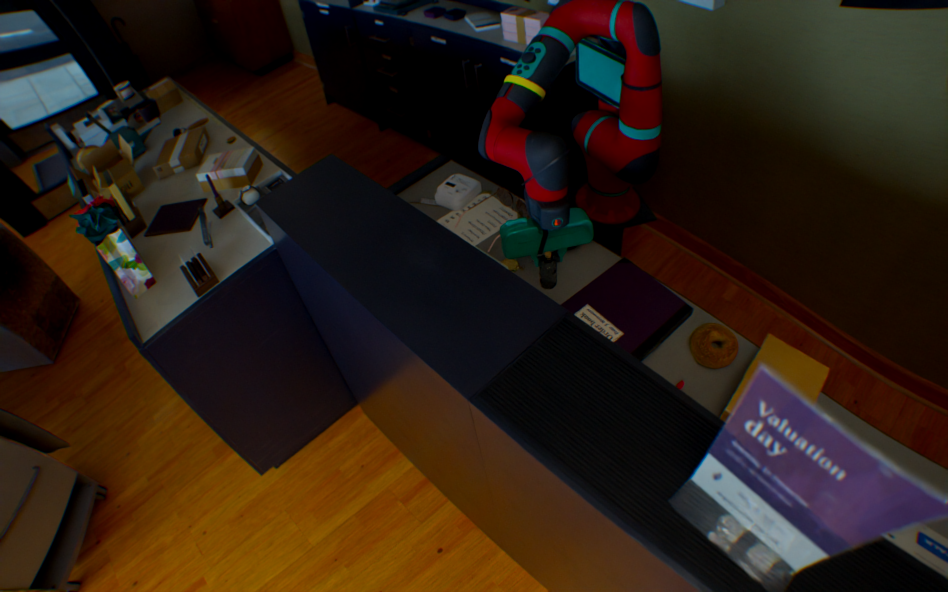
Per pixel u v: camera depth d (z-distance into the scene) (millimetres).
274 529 1813
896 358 1775
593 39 2050
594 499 733
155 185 1766
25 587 1511
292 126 3614
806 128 1573
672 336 1148
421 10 2485
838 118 1460
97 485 1869
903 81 1280
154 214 1641
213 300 1357
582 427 803
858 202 1569
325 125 3542
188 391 1442
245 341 1517
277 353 1638
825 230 1746
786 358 948
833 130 1497
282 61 4394
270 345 1599
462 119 2623
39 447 1772
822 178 1635
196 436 2099
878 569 596
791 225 1871
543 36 1084
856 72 1344
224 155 1648
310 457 1999
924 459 874
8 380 2432
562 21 1073
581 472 759
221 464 2005
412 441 1593
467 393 872
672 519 690
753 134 1773
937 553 747
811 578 596
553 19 1082
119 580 1700
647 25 1007
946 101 1249
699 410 796
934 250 1463
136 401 2247
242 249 1442
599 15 1040
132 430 2143
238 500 1897
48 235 3315
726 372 1071
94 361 2443
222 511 1869
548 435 802
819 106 1487
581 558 977
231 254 1436
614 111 1411
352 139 3366
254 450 1787
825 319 1972
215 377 1497
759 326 2122
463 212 1476
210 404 1532
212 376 1486
